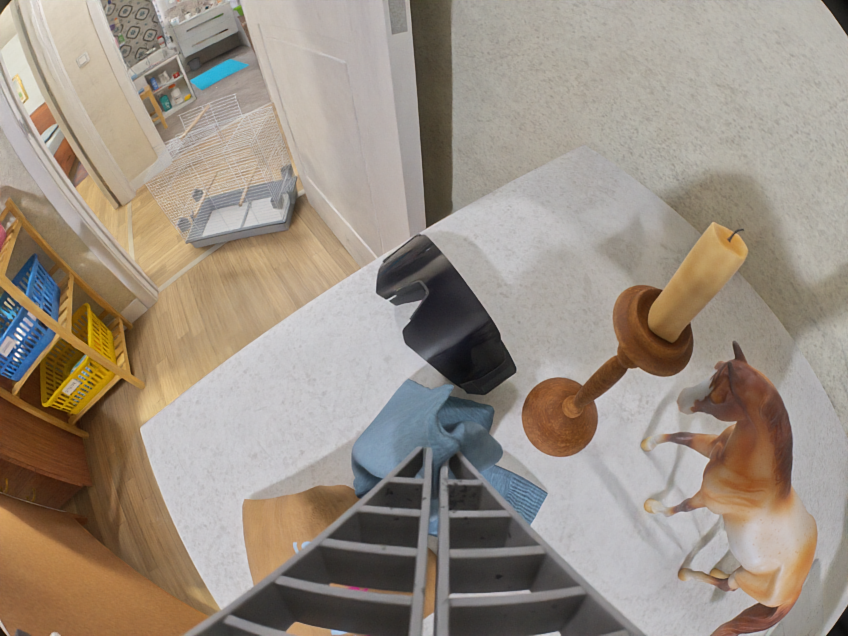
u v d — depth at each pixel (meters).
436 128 0.672
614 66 0.291
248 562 0.175
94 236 0.880
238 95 2.320
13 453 0.510
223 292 1.278
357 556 0.055
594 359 0.255
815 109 0.104
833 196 0.132
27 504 0.502
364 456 0.170
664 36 0.209
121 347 1.062
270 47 0.718
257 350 0.277
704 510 0.183
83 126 1.141
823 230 0.162
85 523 0.778
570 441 0.220
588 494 0.207
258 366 0.270
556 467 0.220
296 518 0.153
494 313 0.280
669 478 0.202
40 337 0.645
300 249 1.348
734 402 0.097
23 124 0.410
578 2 0.257
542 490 0.210
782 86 0.127
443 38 0.472
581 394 0.188
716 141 0.242
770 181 0.204
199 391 0.262
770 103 0.153
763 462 0.089
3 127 0.326
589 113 0.371
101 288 1.036
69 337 0.719
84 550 0.550
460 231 0.324
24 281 0.667
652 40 0.225
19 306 0.685
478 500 0.077
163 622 0.459
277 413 0.251
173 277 1.345
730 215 0.276
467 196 0.744
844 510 0.112
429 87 0.596
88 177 2.176
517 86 0.437
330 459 0.233
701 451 0.155
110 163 1.463
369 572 0.057
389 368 0.264
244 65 2.800
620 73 0.291
